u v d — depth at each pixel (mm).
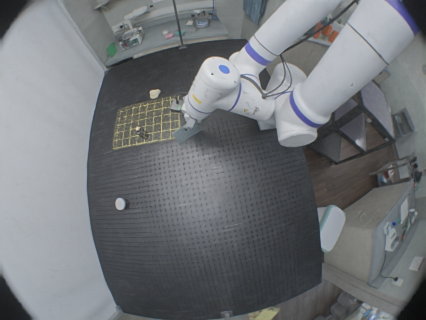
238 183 654
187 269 545
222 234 593
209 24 1083
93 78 751
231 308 472
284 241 573
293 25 217
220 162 693
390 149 1617
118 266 529
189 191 647
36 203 265
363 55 125
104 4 592
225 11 1157
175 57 893
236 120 738
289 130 438
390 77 1203
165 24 1150
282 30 243
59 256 286
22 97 191
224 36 1091
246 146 700
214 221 610
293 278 508
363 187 1453
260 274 530
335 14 895
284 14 206
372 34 78
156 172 671
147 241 580
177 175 666
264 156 686
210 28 1074
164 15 1073
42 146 349
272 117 663
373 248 494
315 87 287
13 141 171
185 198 638
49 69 320
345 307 692
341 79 206
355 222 842
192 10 1092
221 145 703
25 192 217
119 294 470
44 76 300
